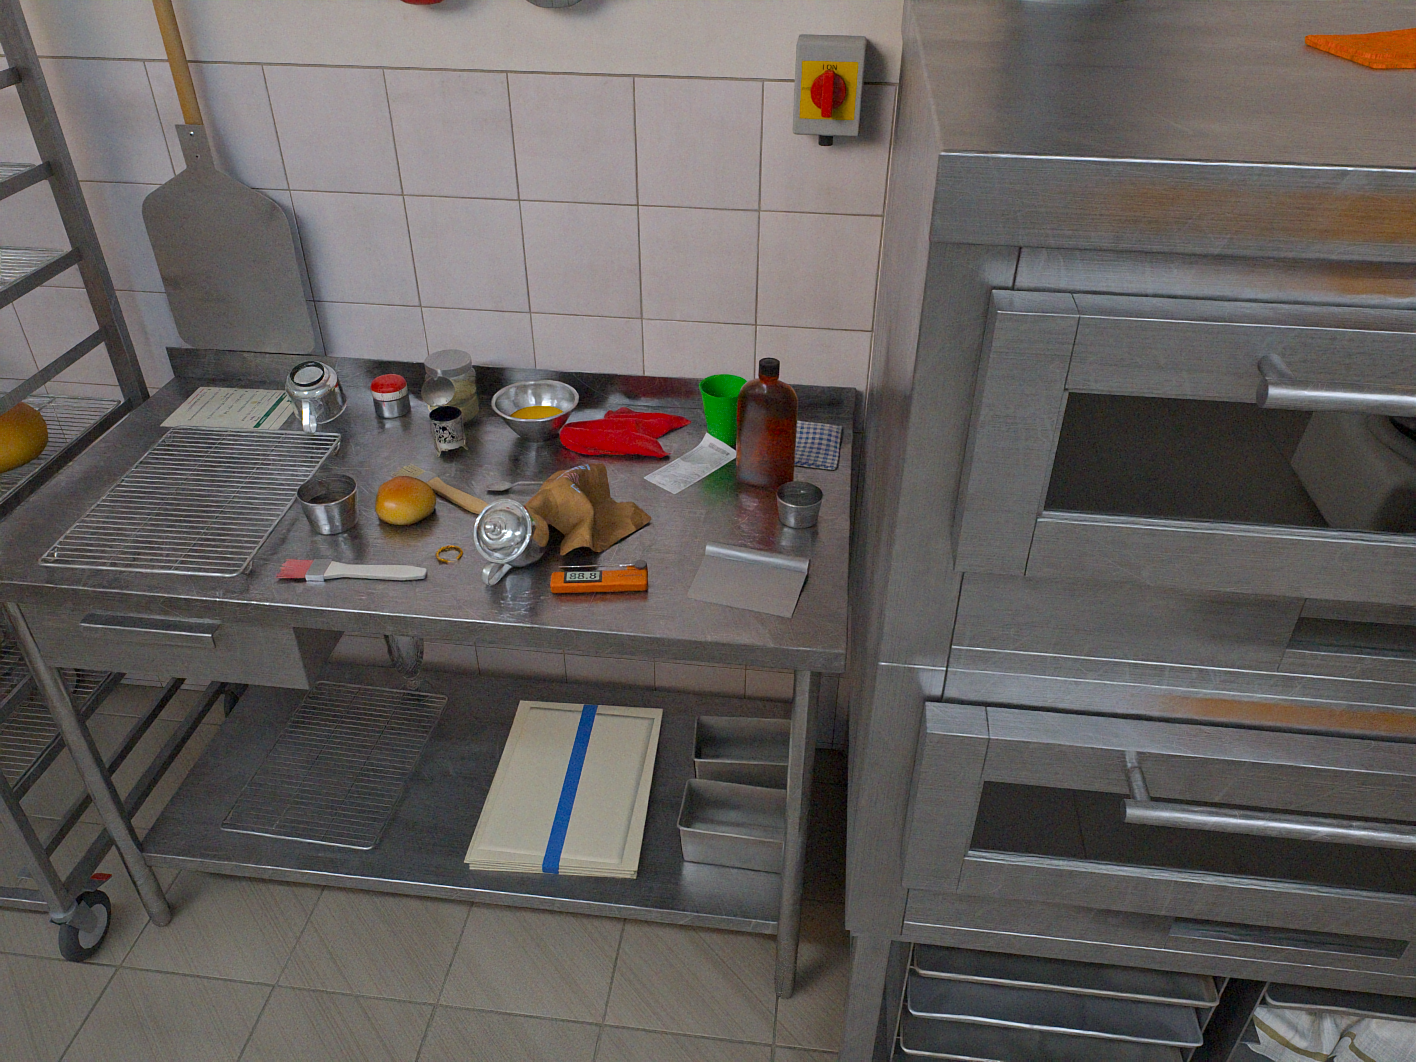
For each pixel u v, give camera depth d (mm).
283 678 1568
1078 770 1071
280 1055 1818
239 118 1749
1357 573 903
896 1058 1675
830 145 1623
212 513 1641
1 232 1921
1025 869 1164
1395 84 945
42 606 1544
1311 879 1146
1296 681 1035
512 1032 1853
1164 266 825
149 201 1801
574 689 2270
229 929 2017
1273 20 1204
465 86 1676
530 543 1473
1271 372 786
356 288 1898
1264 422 1155
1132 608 1010
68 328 2018
